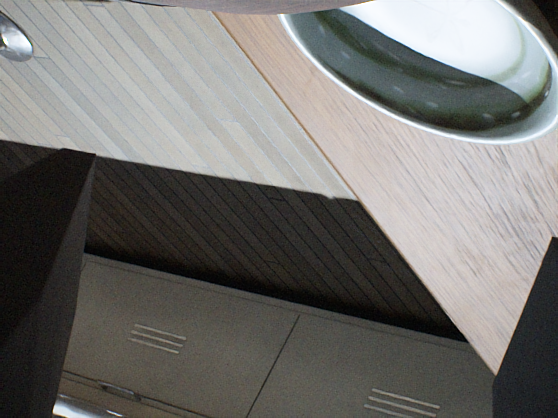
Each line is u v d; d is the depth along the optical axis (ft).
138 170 10.702
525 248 1.814
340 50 1.477
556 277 0.206
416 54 1.463
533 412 0.204
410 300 10.382
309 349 10.832
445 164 1.718
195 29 8.269
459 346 10.211
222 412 10.871
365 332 10.672
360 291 10.704
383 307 10.769
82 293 12.420
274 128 8.931
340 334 10.775
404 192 1.840
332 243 10.135
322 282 10.921
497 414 0.225
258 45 1.680
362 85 1.492
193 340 11.460
